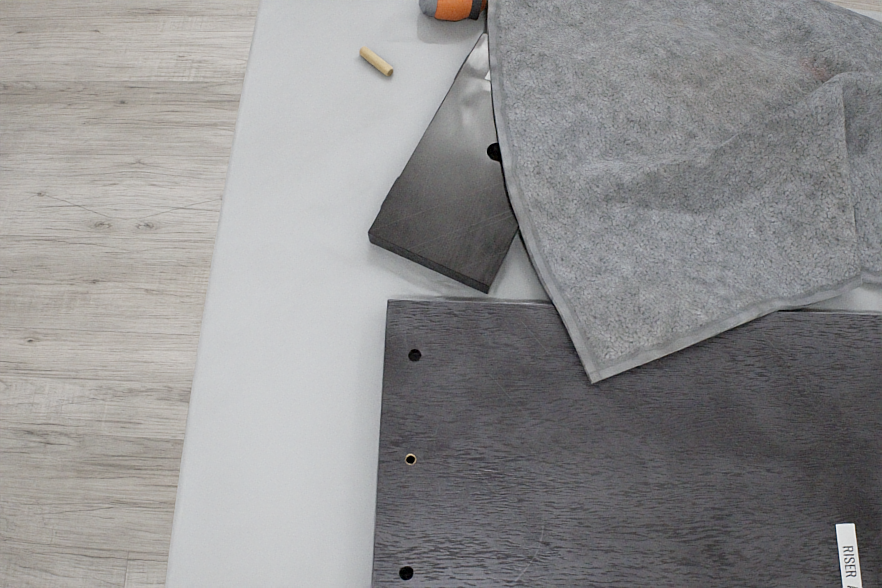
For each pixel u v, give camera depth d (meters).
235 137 0.405
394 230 0.366
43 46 1.329
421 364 0.339
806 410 0.337
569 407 0.334
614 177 0.380
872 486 0.323
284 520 0.324
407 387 0.335
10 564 0.964
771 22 0.449
